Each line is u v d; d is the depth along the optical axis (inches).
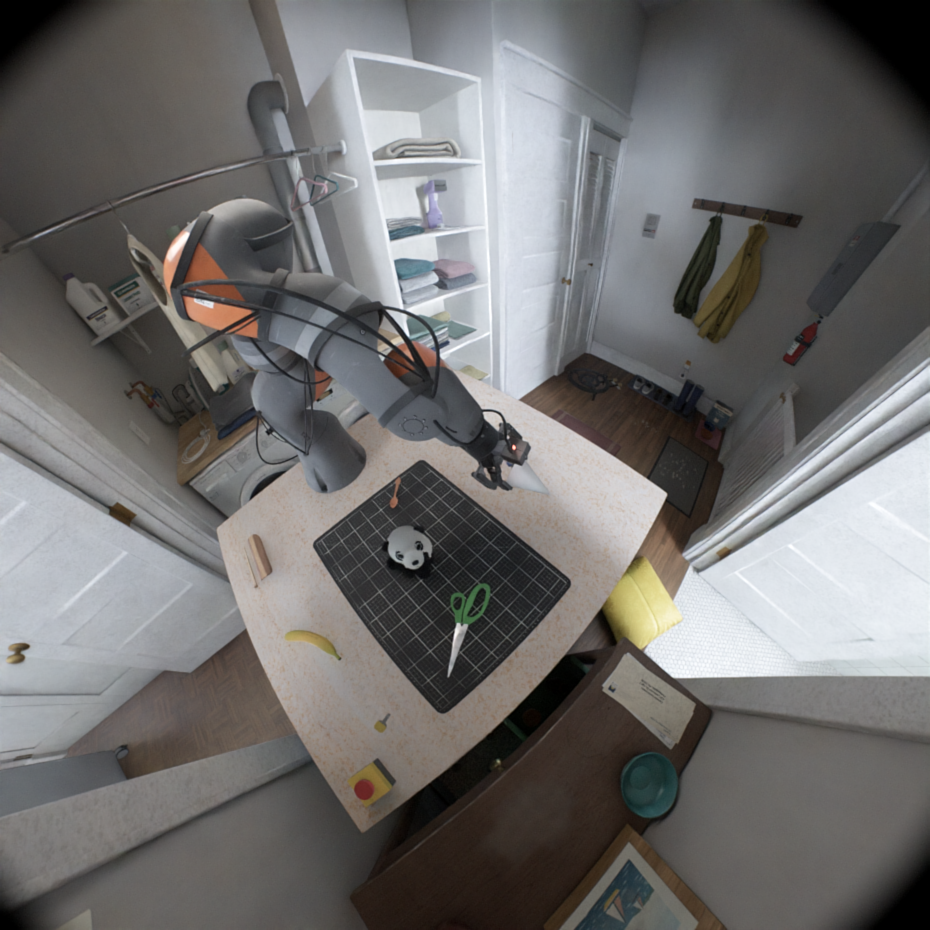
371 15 17.67
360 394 15.28
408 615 25.17
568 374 91.56
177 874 6.05
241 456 42.40
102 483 21.08
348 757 17.28
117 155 17.36
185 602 37.34
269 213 9.98
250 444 43.28
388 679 21.69
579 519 29.12
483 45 18.94
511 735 36.71
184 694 42.73
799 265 33.96
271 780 15.61
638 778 13.60
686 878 7.16
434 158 29.36
